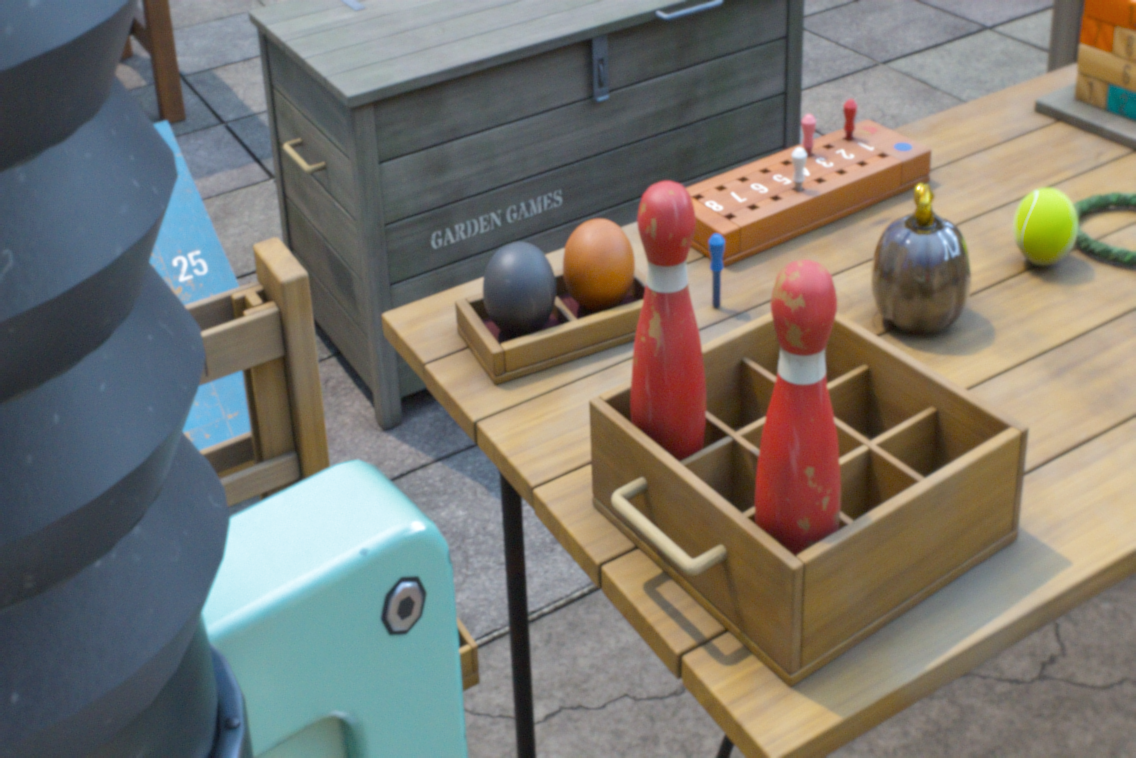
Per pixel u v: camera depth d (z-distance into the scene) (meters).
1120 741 2.037
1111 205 1.575
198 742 0.108
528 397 1.346
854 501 1.127
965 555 1.086
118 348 0.093
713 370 1.221
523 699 1.657
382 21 2.871
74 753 0.096
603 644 2.275
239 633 0.127
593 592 2.401
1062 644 2.205
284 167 3.068
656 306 1.094
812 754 0.974
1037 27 4.459
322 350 3.109
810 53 4.409
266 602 0.129
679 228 1.063
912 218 1.389
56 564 0.091
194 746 0.107
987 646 1.043
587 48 2.792
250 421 1.076
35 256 0.083
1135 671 2.147
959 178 1.673
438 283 2.787
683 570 1.028
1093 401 1.275
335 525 0.137
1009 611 1.057
